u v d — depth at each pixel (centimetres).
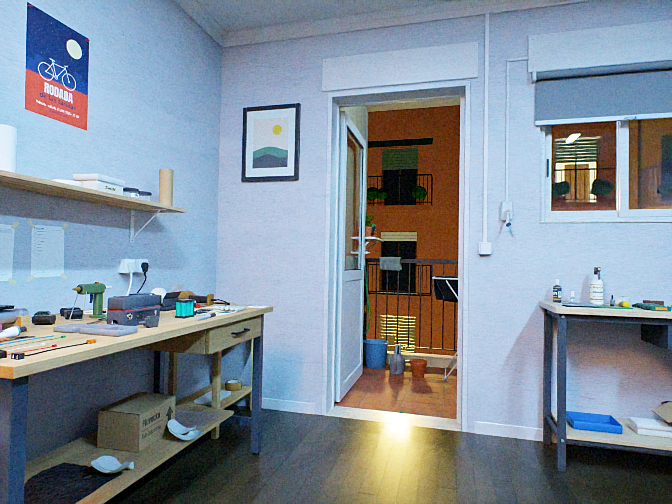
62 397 183.4
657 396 230.7
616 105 238.7
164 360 238.9
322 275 282.3
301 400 283.4
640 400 232.7
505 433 249.3
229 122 304.0
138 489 184.6
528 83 252.7
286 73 293.7
